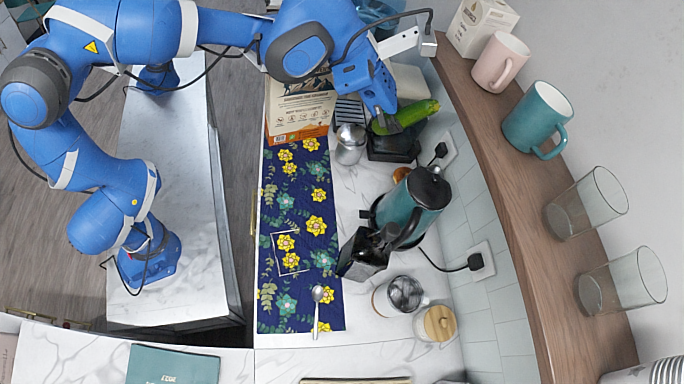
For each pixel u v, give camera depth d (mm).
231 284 1361
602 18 306
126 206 547
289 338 620
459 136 724
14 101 266
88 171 454
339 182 873
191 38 388
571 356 231
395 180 881
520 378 426
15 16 2106
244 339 1348
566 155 404
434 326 598
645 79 253
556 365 227
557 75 415
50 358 493
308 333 631
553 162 399
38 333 517
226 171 1883
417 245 786
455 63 509
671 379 127
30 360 476
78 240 482
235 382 551
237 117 2150
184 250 864
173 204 944
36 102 283
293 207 808
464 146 702
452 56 522
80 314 1262
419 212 610
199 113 1179
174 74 1218
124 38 316
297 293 681
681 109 206
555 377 219
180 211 934
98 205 515
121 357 536
